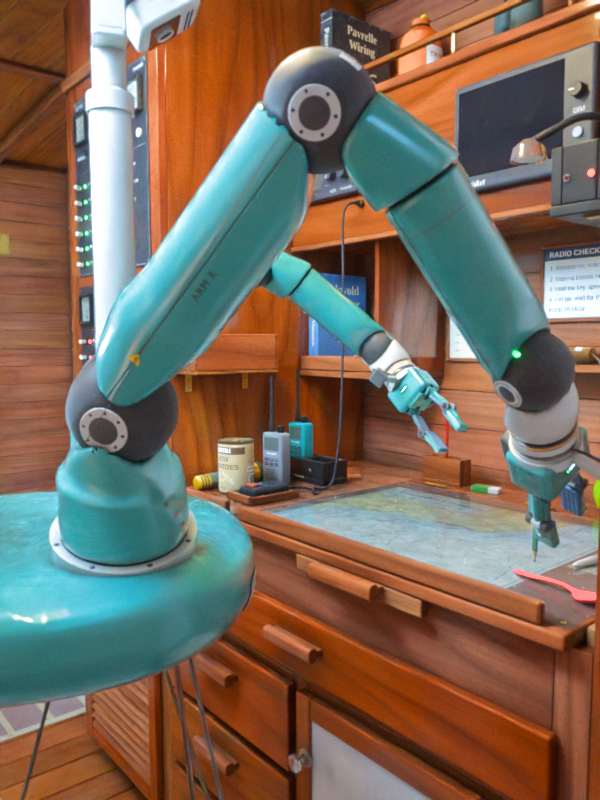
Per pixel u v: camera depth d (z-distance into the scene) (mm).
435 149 522
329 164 538
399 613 980
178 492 712
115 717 1763
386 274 1512
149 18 803
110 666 632
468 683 891
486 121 1212
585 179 741
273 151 522
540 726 804
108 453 645
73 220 1822
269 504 1368
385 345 1240
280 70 518
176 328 590
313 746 1128
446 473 1553
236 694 1294
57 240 3434
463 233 537
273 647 1191
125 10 784
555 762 790
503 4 1184
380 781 1009
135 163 1520
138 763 1661
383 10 1746
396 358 1211
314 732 1124
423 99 1347
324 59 506
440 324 1642
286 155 521
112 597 645
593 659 756
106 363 615
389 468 1754
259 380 1652
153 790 1603
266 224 549
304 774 1144
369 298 1847
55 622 612
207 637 707
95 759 1941
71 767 1905
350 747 1057
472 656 883
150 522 671
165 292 581
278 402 1695
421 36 1509
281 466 1525
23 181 3310
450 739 894
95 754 1965
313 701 1116
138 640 642
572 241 1391
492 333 566
